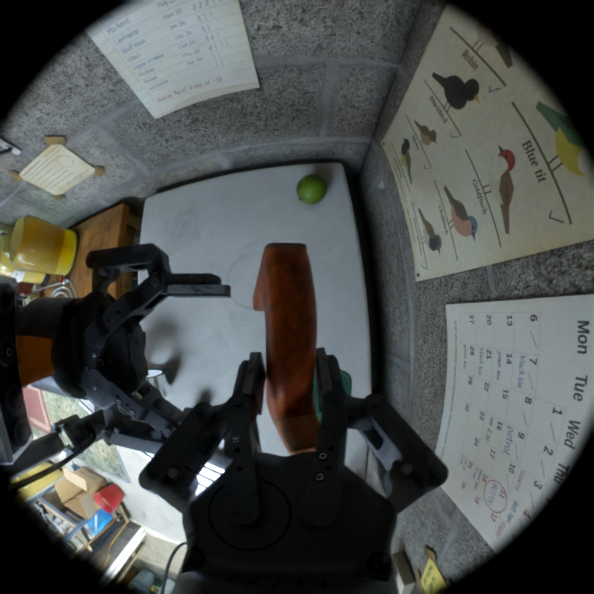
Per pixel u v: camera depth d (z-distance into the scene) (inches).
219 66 8.07
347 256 17.98
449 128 6.57
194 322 18.37
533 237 4.01
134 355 4.45
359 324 17.51
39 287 20.33
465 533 4.58
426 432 11.57
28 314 3.00
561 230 2.88
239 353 17.93
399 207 14.93
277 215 18.61
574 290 2.70
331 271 17.97
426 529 7.64
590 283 2.20
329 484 2.25
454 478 6.96
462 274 8.73
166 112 10.77
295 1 4.41
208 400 17.78
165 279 4.64
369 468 24.30
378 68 8.40
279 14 5.10
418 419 13.08
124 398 3.94
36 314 3.09
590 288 2.21
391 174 14.87
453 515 5.91
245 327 18.06
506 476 3.88
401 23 4.87
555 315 3.34
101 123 9.20
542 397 3.45
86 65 4.71
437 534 6.42
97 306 4.15
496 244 5.97
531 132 2.82
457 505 5.85
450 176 7.91
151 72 6.99
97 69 5.25
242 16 5.02
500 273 6.03
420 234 12.39
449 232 9.23
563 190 2.51
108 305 4.30
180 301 18.60
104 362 4.05
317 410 17.09
